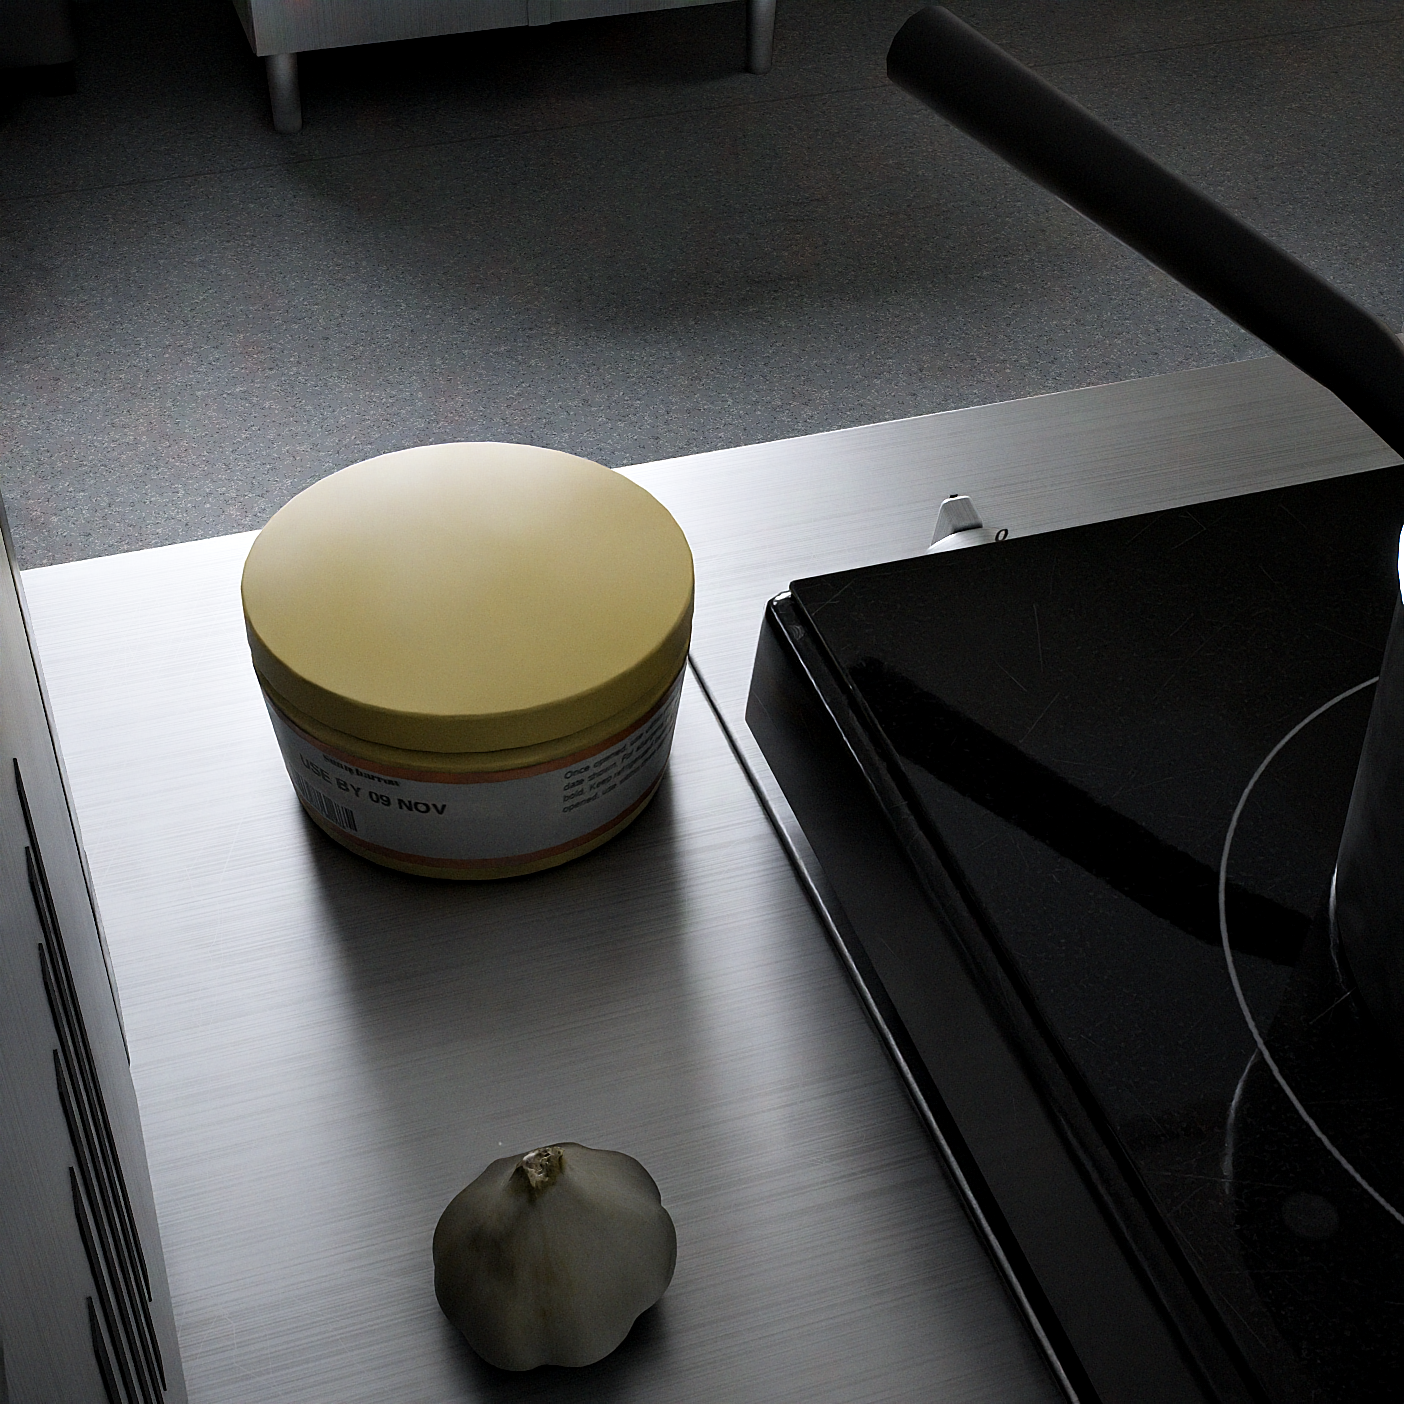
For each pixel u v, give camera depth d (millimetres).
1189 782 466
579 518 542
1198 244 455
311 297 2513
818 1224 455
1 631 295
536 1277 410
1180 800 462
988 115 487
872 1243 452
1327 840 453
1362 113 2941
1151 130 2888
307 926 516
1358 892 414
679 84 2963
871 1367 430
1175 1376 374
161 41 3032
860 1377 428
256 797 550
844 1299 441
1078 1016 415
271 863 532
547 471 557
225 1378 425
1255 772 469
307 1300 438
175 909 520
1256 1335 363
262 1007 497
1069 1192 404
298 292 2521
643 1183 431
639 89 2949
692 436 2312
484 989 503
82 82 2928
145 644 595
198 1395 422
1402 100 2974
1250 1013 417
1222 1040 411
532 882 529
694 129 2861
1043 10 3178
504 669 497
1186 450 678
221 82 2937
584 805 518
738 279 2566
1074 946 429
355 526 537
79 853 420
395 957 509
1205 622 508
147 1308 310
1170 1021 415
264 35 2680
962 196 2735
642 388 2381
